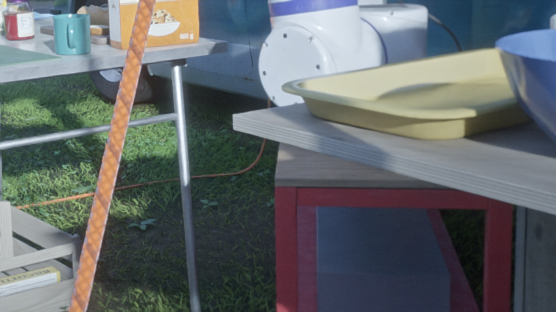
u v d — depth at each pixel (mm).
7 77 1972
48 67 2014
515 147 800
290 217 1823
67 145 4292
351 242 2206
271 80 1806
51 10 5662
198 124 4647
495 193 718
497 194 716
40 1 11490
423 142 831
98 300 2609
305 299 2160
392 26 1849
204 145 4145
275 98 1805
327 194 1804
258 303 2536
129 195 3550
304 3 1742
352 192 1793
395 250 2143
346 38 1747
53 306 2518
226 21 4161
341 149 850
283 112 975
